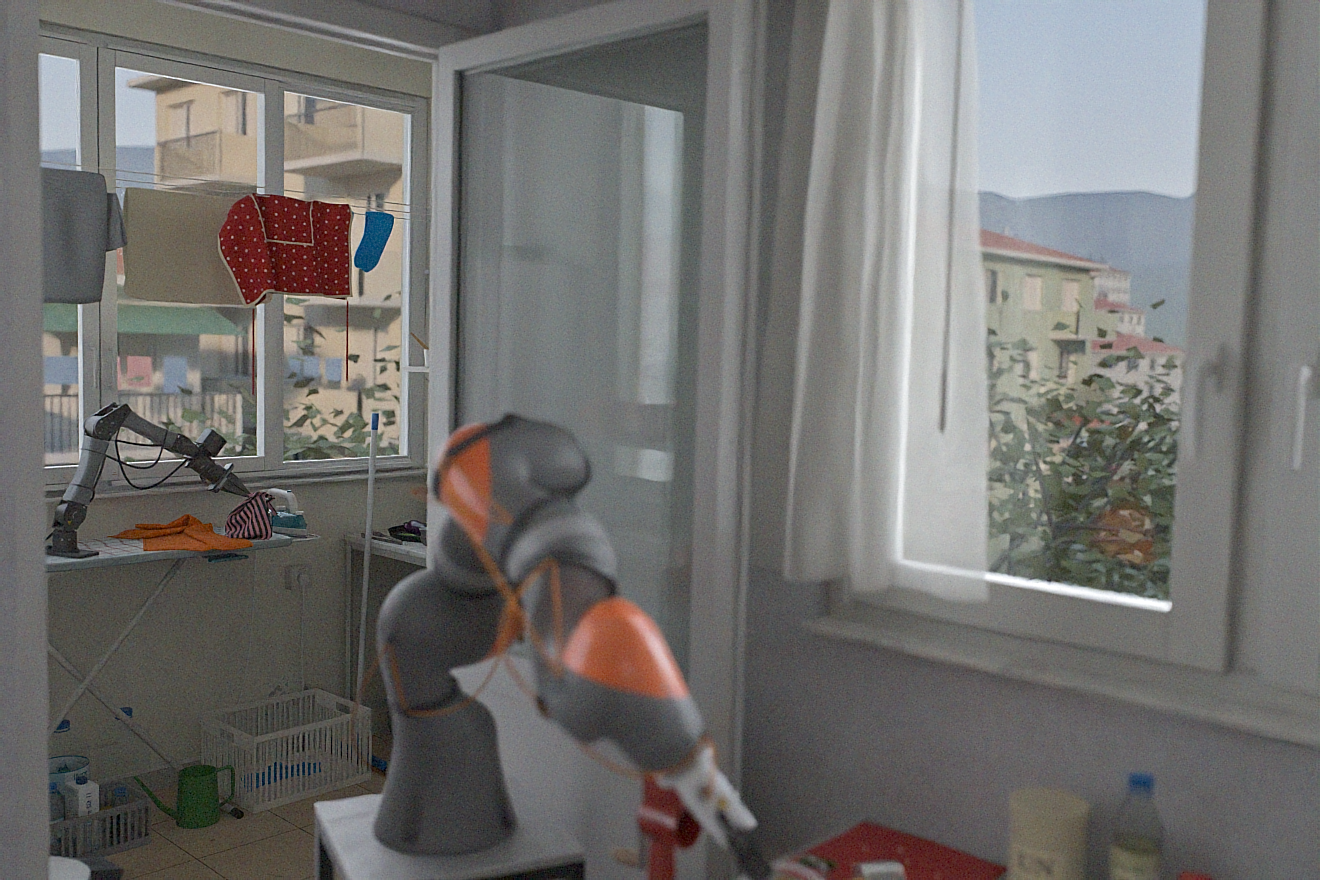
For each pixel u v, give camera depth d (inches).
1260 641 64.10
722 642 80.22
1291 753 62.90
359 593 180.30
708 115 78.23
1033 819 66.38
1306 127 61.65
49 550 137.82
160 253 144.34
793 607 84.93
